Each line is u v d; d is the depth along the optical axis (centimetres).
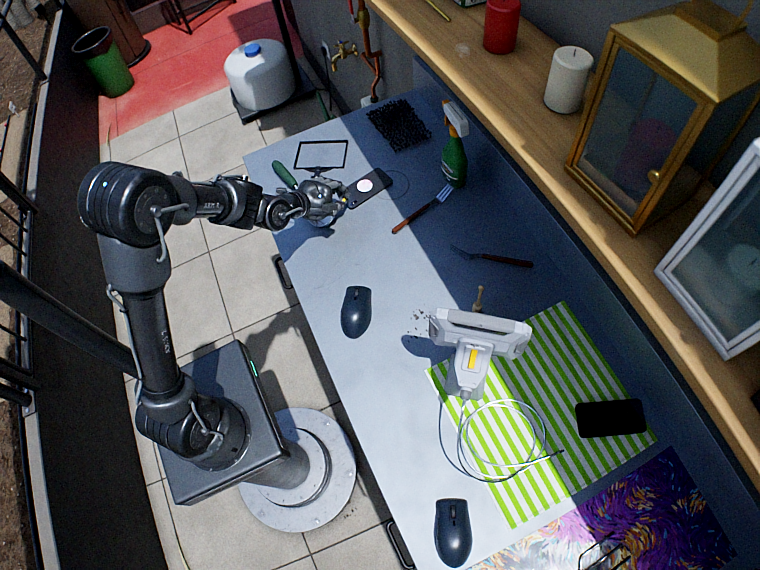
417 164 121.2
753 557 66.4
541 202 96.8
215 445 86.9
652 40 35.4
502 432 86.0
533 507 78.6
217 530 160.1
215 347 197.8
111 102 302.6
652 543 72.2
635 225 49.2
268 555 154.4
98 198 53.0
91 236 219.3
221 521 161.7
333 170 123.3
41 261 162.3
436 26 75.3
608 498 77.5
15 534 110.5
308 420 173.4
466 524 76.1
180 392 75.2
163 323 67.7
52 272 168.2
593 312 94.5
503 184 109.9
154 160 262.9
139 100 297.7
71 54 274.1
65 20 279.1
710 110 33.0
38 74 218.1
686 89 34.3
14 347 143.6
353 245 110.6
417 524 79.6
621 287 49.7
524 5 73.3
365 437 88.5
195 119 277.1
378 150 125.2
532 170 57.7
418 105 132.8
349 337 99.2
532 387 89.5
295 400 182.7
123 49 310.3
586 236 52.4
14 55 265.0
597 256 51.9
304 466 148.8
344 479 161.4
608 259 50.1
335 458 165.4
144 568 139.3
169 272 64.2
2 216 178.2
